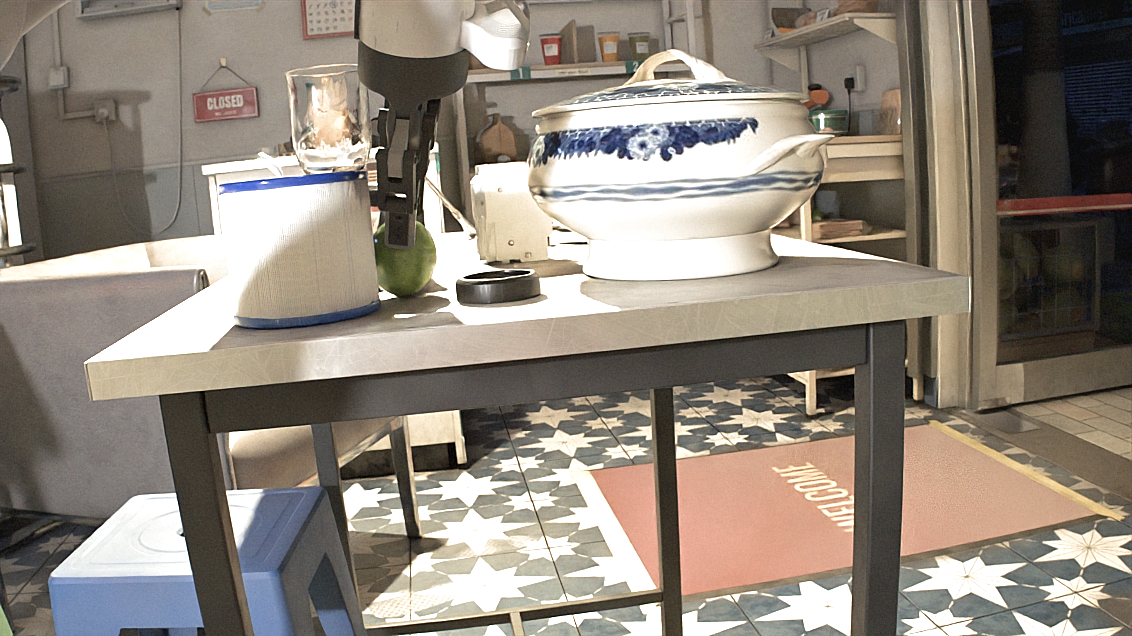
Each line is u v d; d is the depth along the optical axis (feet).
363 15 1.890
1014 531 6.063
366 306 2.127
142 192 11.625
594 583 5.996
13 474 5.016
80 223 11.549
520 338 1.942
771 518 6.779
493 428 9.725
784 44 11.078
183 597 2.981
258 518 3.505
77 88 11.258
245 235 2.013
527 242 2.973
